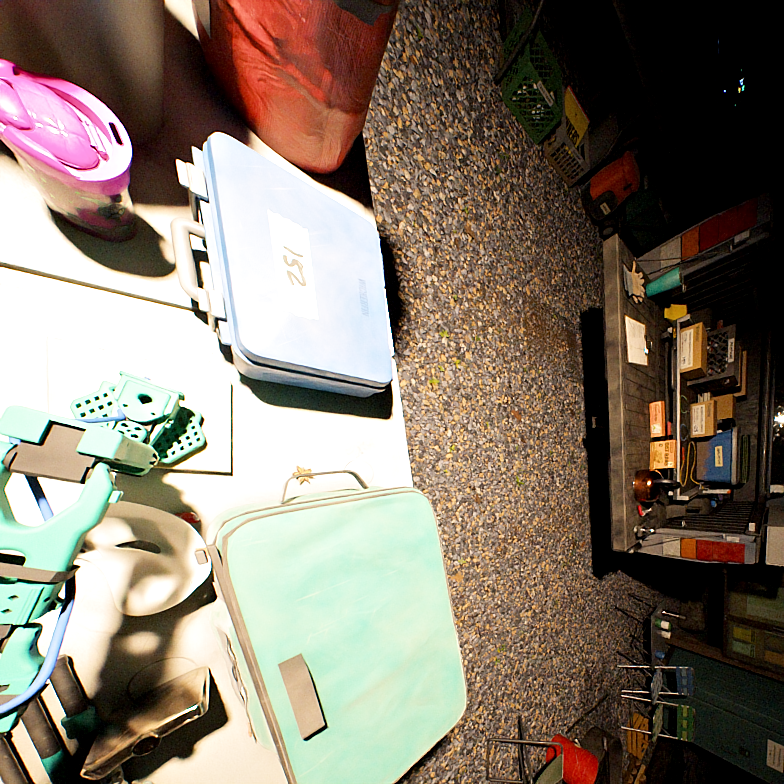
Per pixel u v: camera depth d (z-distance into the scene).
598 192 2.419
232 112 0.450
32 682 0.211
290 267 0.414
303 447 0.534
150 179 0.395
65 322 0.352
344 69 0.394
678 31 3.523
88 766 0.311
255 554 0.329
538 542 2.272
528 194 2.034
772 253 1.534
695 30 4.249
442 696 0.531
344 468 0.586
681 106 4.743
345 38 0.367
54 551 0.218
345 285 0.467
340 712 0.403
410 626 0.476
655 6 1.700
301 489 0.534
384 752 0.455
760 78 2.967
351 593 0.410
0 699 0.199
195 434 0.424
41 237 0.338
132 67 0.315
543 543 2.331
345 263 0.466
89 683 0.374
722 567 4.326
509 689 2.083
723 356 2.084
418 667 0.492
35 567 0.212
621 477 1.497
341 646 0.400
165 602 0.396
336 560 0.391
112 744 0.329
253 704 0.387
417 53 1.401
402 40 1.343
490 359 1.826
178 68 0.409
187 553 0.390
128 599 0.390
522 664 2.174
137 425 0.342
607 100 2.852
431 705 0.517
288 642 0.355
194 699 0.373
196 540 0.381
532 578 2.243
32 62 0.288
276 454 0.506
